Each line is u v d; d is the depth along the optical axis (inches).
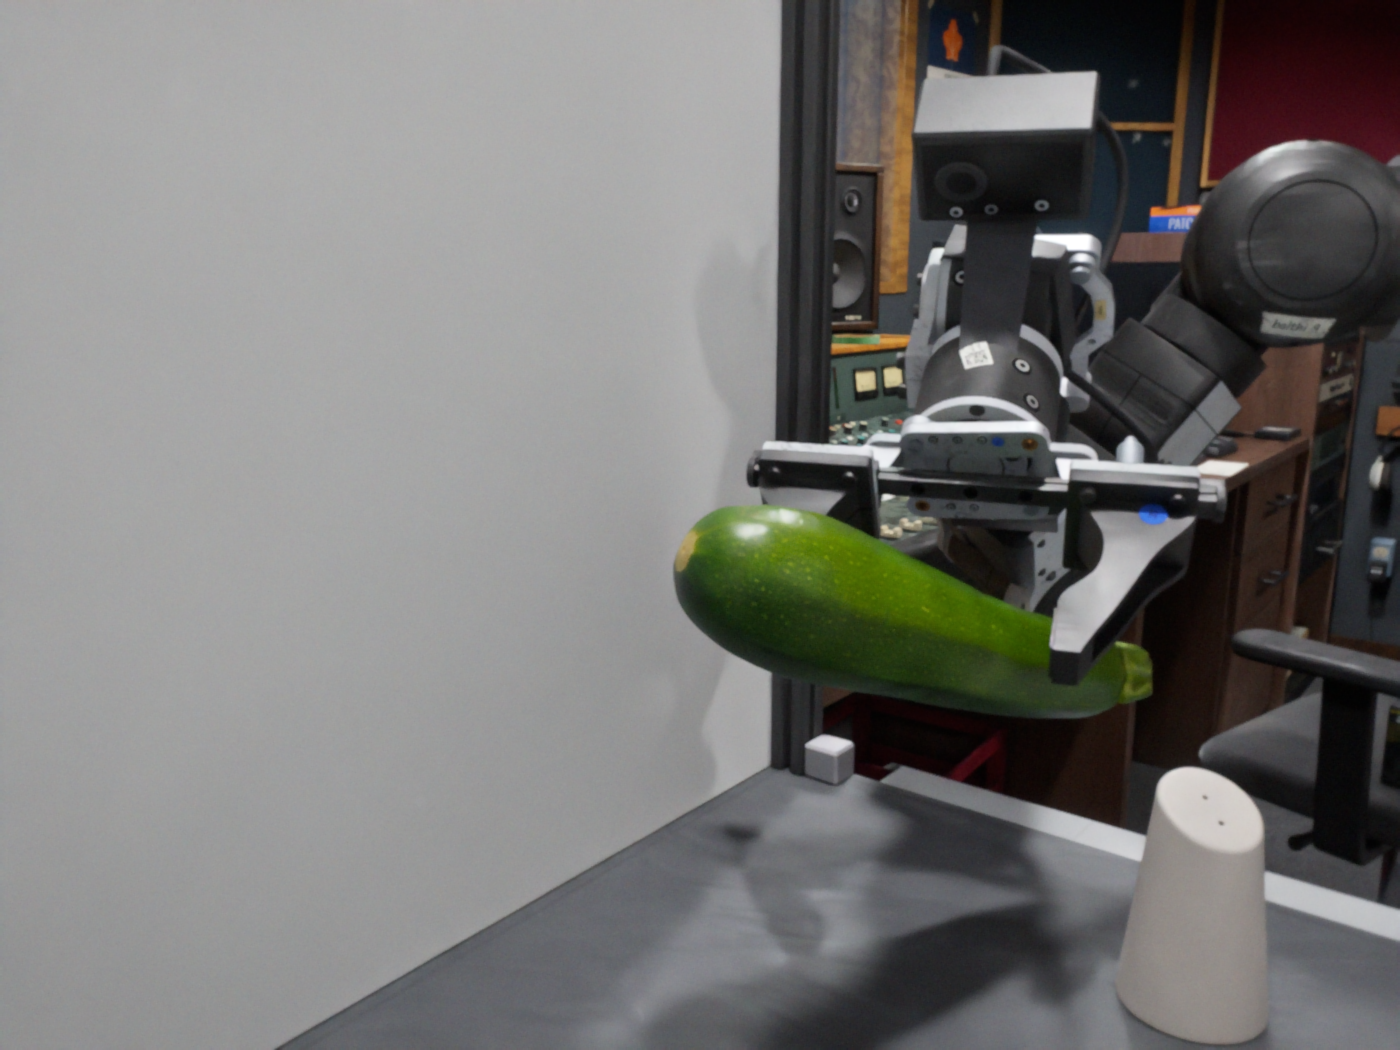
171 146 12.63
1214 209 23.99
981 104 17.33
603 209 17.94
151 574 13.09
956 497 17.54
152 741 13.36
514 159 16.41
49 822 12.58
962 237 19.98
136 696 13.14
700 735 21.83
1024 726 90.20
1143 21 136.49
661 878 19.53
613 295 18.37
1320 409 117.34
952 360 18.13
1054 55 136.06
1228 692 105.24
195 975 14.20
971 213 18.40
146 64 12.32
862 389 82.53
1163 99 138.72
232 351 13.49
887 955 17.36
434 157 15.34
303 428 14.34
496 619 17.32
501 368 16.74
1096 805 87.67
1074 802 88.72
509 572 17.40
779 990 16.51
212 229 13.11
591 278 17.93
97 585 12.63
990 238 18.45
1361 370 132.22
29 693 12.24
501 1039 15.47
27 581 12.07
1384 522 133.39
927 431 17.26
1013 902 18.82
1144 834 96.92
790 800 22.40
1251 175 23.61
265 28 13.29
